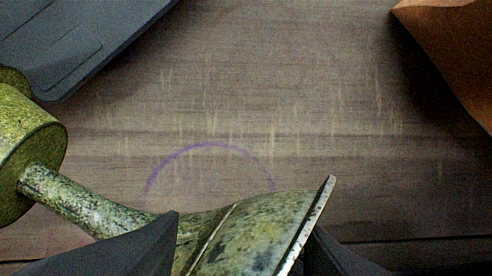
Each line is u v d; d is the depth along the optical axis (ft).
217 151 1.234
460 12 1.071
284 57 1.253
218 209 0.651
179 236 0.622
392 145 1.342
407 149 1.354
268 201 0.614
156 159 1.201
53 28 0.923
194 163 1.223
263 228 0.568
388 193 1.352
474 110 1.345
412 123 1.350
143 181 1.199
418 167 1.366
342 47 1.286
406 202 1.367
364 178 1.332
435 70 1.353
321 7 1.264
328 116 1.293
